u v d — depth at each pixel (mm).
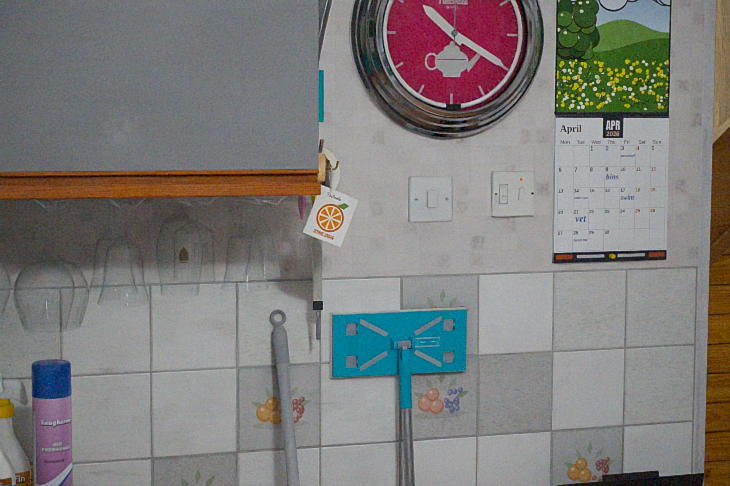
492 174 2636
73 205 2419
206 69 2132
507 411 2688
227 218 2501
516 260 2674
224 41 2137
